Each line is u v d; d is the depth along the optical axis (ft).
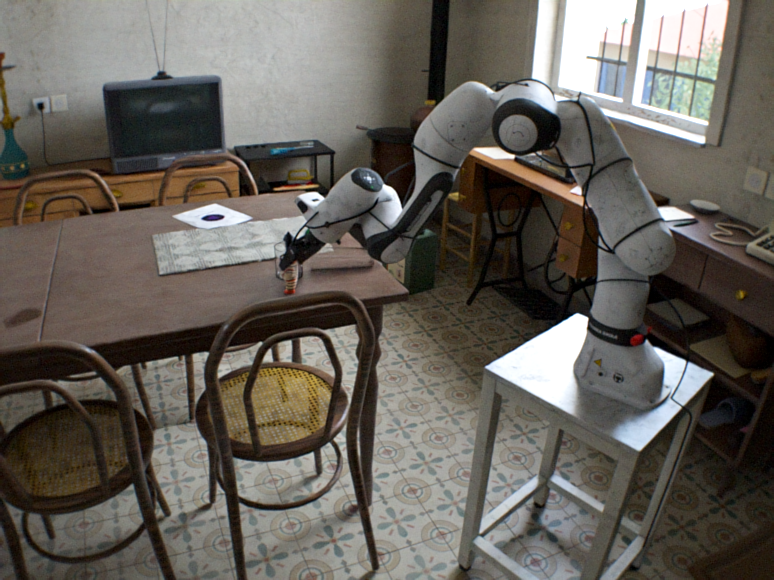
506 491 6.248
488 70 10.852
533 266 10.611
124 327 4.169
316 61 11.333
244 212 6.444
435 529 5.762
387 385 7.951
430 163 3.818
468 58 11.395
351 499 6.096
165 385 7.748
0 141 9.580
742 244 5.712
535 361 4.449
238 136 11.358
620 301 3.905
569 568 5.328
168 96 9.073
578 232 7.167
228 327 3.681
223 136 9.749
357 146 12.446
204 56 10.458
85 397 7.412
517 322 9.603
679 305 7.125
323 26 11.086
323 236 4.281
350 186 4.013
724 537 5.597
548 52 9.556
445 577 5.244
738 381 5.778
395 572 5.284
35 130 9.768
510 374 4.286
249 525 5.714
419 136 3.854
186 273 5.012
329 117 11.932
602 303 4.005
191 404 7.011
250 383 4.008
